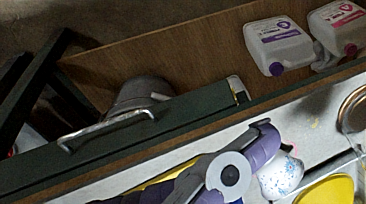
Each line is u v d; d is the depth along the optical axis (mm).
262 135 110
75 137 412
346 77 484
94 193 384
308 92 466
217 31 914
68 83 820
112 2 912
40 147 449
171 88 921
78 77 807
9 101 574
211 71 994
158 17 1004
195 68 959
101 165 405
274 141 112
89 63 798
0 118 528
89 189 376
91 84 836
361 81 501
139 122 466
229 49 973
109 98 886
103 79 843
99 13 914
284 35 839
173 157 410
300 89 476
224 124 433
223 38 938
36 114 1011
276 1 944
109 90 871
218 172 92
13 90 609
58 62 760
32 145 866
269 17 968
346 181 668
